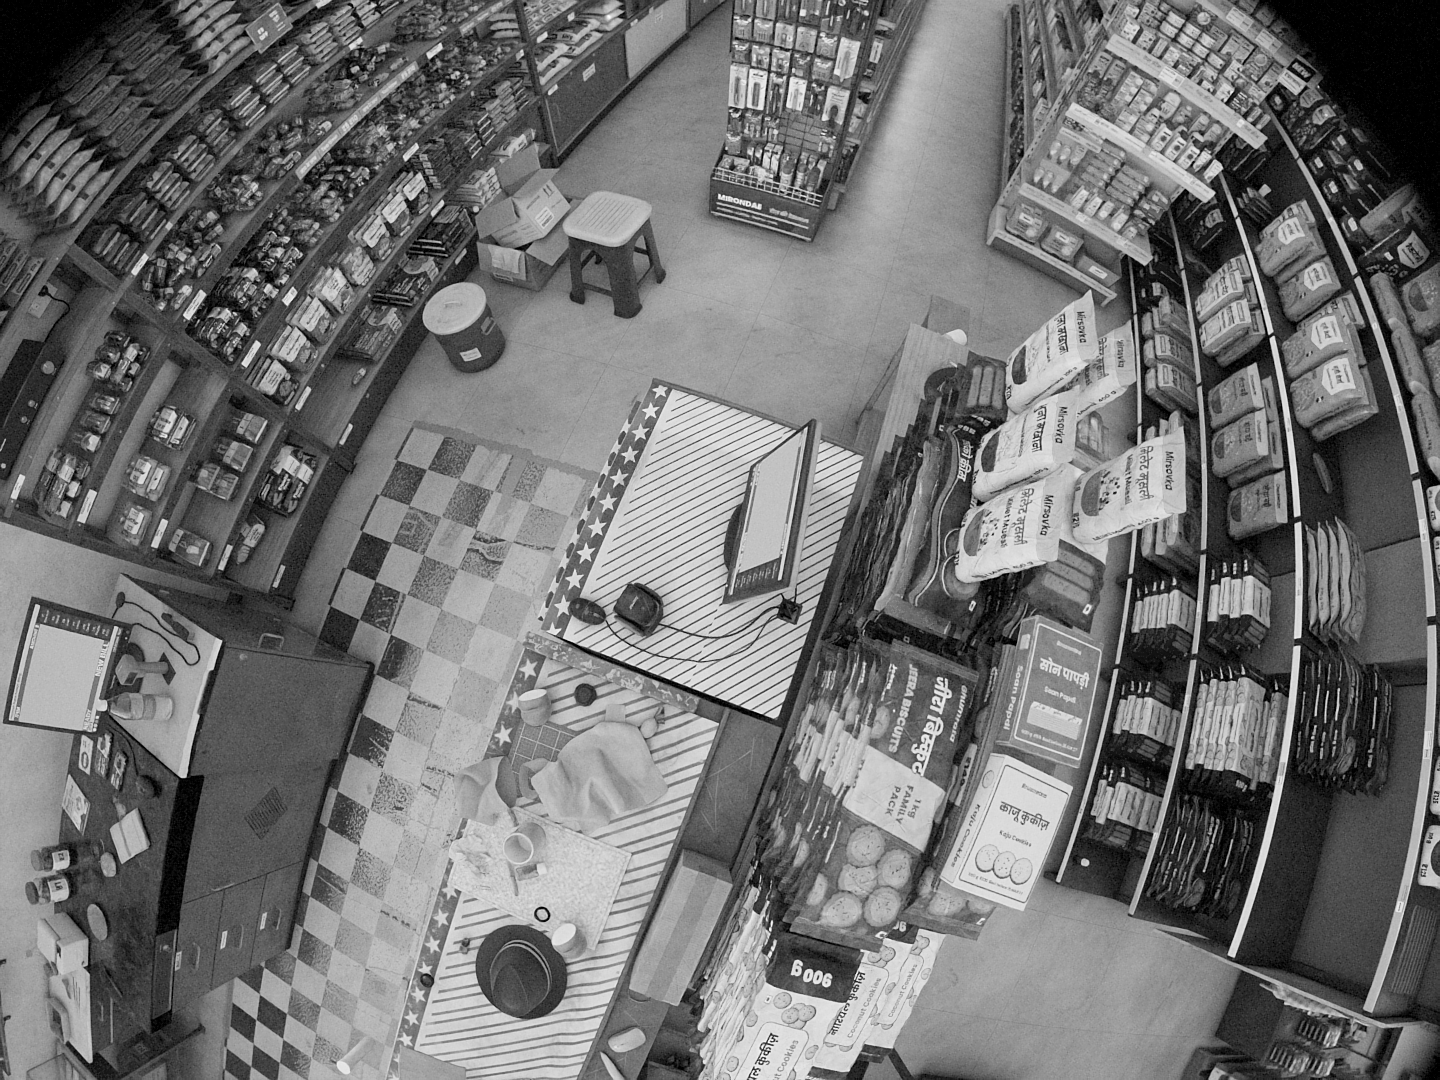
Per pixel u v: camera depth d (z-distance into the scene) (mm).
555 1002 1224
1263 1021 1583
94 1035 1153
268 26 701
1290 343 1182
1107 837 1762
